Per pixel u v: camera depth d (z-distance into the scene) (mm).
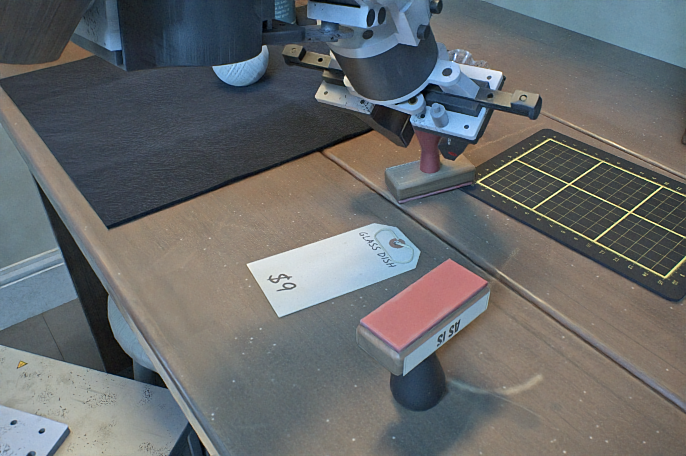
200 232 438
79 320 1415
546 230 431
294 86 622
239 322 368
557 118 570
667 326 362
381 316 274
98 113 578
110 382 688
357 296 385
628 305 376
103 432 637
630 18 690
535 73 649
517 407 317
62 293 1444
